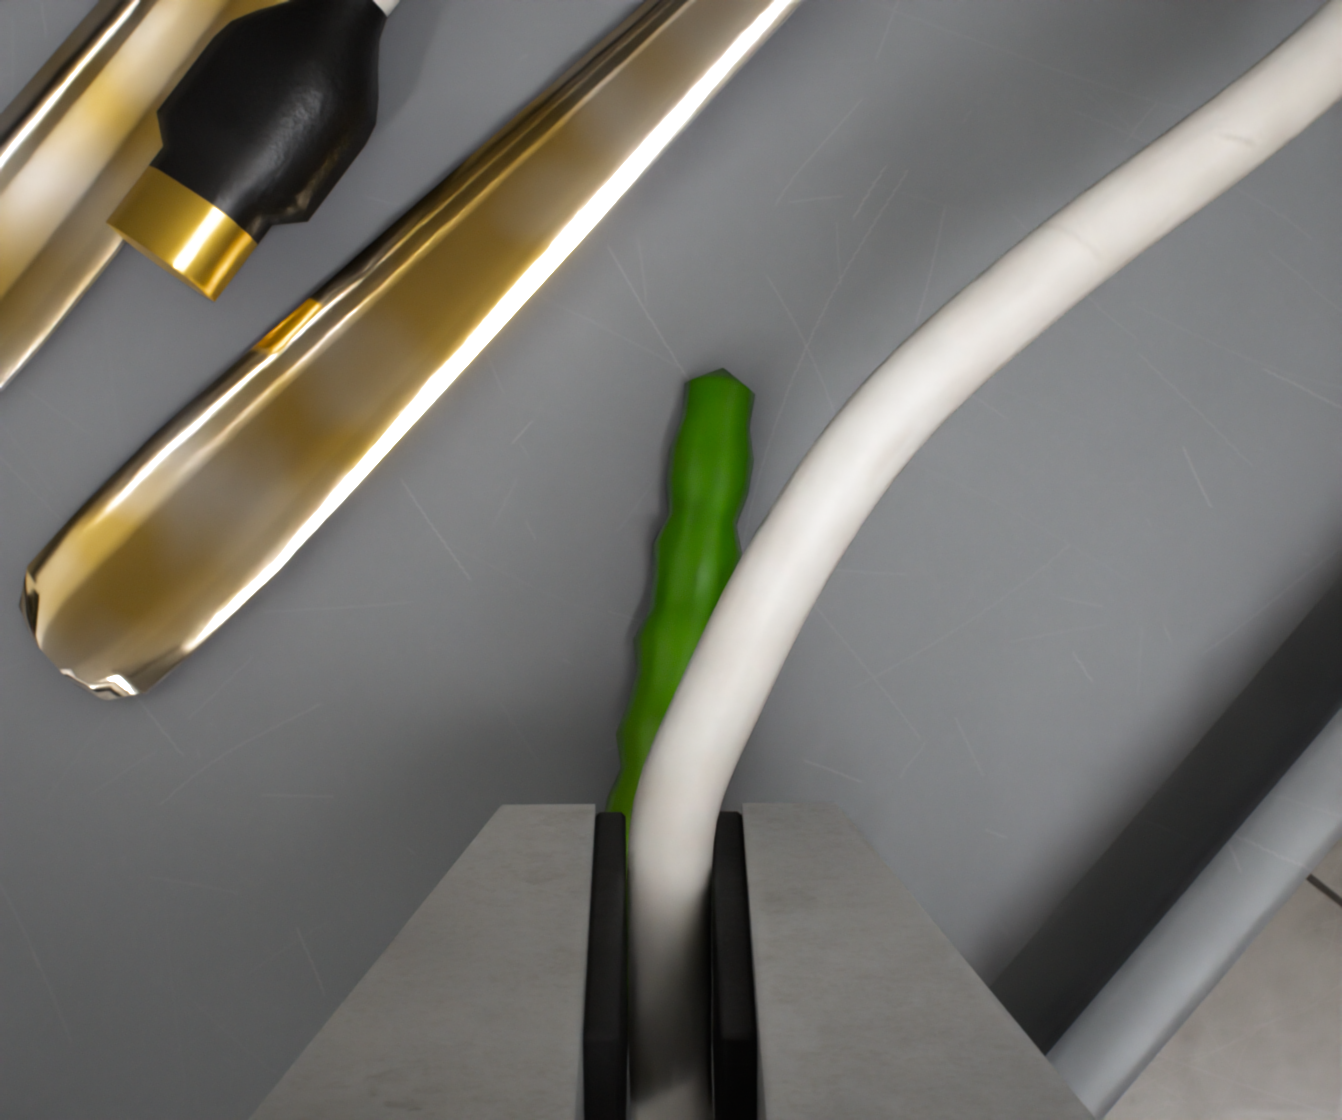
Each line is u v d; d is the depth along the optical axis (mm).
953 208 242
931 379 179
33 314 244
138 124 245
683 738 179
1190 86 241
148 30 246
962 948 232
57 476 245
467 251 240
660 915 181
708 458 234
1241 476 236
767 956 165
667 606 233
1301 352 237
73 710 241
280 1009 236
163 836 239
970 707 235
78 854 240
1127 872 231
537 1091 148
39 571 241
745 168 244
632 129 239
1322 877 1053
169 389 245
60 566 241
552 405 242
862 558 238
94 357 246
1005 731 234
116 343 246
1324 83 188
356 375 240
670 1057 184
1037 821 233
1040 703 234
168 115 237
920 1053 152
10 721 242
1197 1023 1049
